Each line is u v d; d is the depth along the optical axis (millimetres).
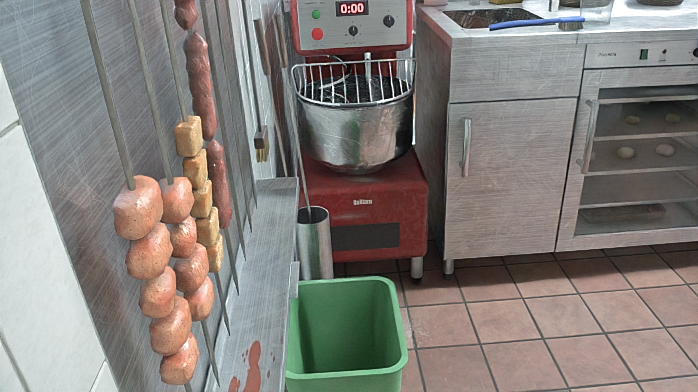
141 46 436
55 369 345
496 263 2051
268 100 1616
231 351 775
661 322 1713
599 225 1965
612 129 1835
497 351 1643
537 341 1671
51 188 354
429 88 1910
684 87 1810
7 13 312
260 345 783
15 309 306
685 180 2017
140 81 536
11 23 316
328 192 1714
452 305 1846
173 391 574
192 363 481
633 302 1807
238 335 804
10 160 311
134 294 486
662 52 1551
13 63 317
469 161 1694
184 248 511
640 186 2002
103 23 453
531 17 1803
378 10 1599
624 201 1907
